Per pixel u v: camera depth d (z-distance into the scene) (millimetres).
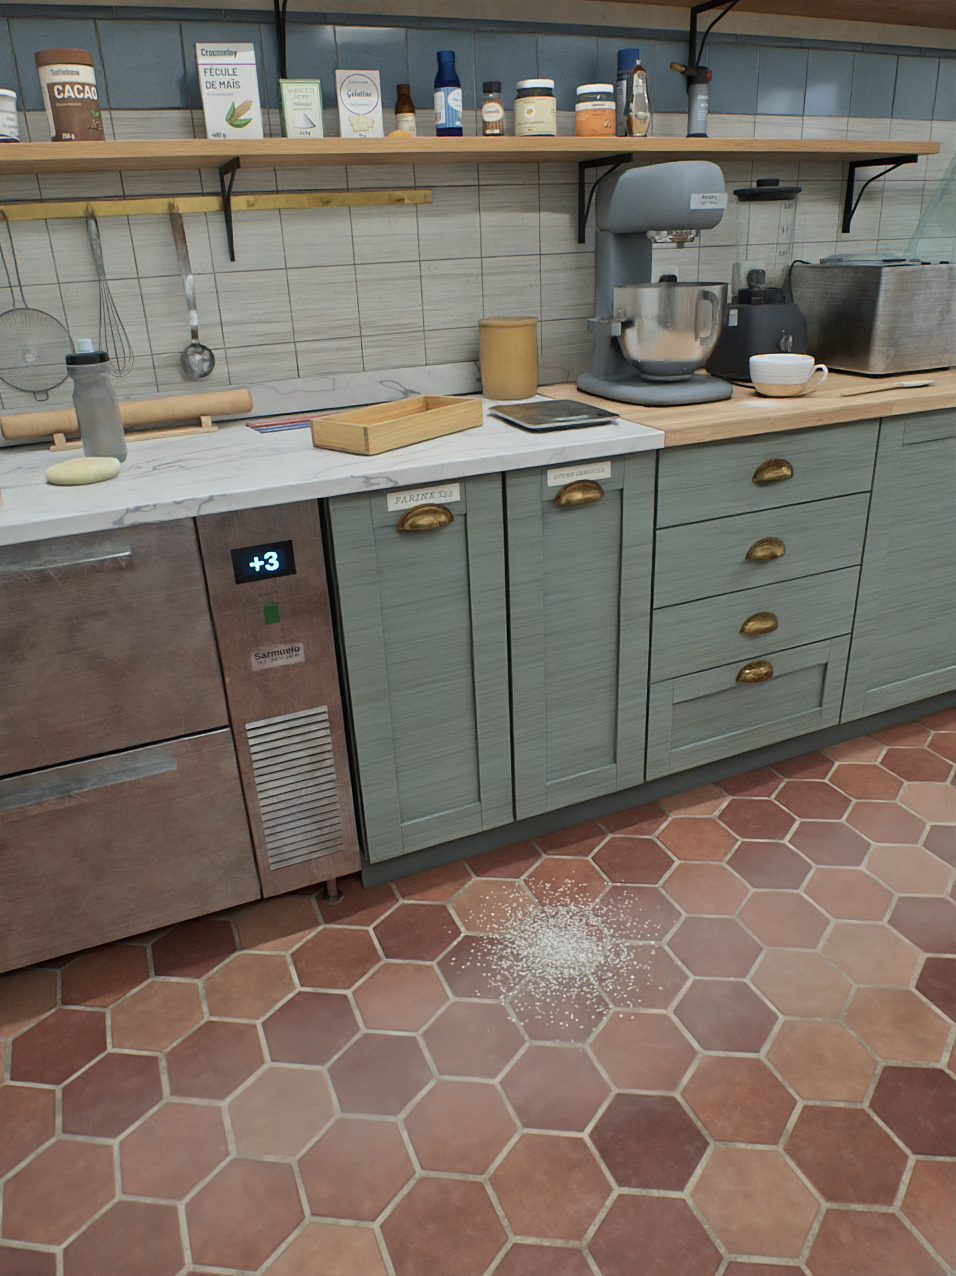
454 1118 1353
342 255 1893
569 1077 1412
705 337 1763
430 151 1645
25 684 1357
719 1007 1527
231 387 1880
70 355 1475
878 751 2248
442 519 1517
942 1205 1190
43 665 1357
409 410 1760
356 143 1590
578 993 1571
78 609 1348
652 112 2046
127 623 1386
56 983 1641
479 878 1872
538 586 1670
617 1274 1132
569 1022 1513
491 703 1724
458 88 1712
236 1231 1204
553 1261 1151
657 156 1940
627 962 1634
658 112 2051
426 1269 1149
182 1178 1278
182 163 1604
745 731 2035
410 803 1744
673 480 1704
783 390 1835
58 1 1548
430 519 1506
